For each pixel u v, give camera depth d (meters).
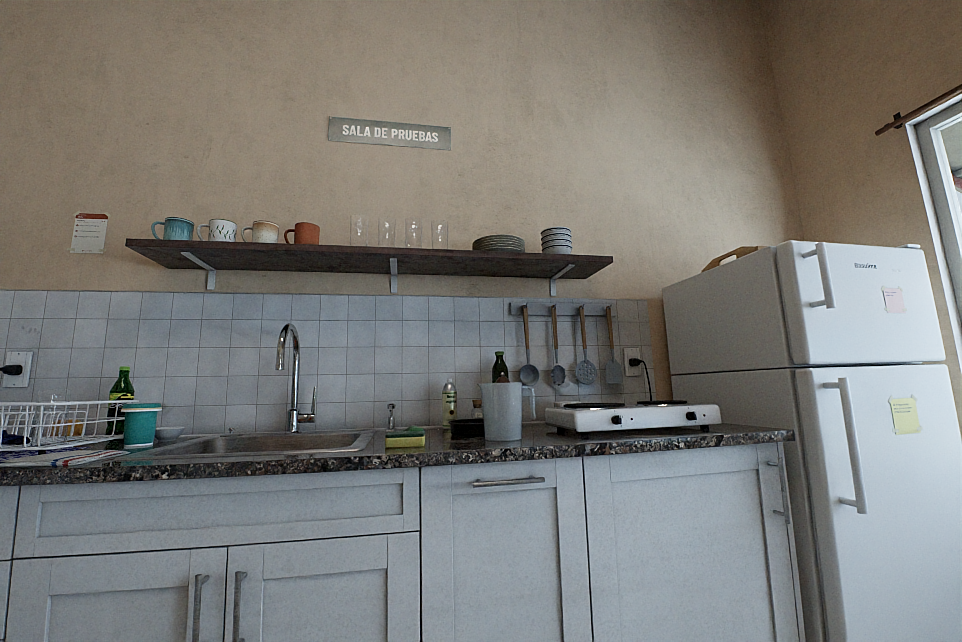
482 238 1.471
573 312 1.670
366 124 1.655
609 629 0.941
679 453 1.050
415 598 0.875
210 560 0.813
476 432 1.158
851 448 1.003
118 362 1.337
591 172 1.826
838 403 1.081
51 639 0.744
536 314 1.638
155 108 1.508
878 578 1.016
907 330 1.175
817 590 1.047
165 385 1.353
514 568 0.932
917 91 1.527
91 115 1.459
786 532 1.071
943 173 1.499
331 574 0.859
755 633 1.015
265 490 0.855
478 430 1.158
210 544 0.819
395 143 1.665
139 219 1.432
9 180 1.369
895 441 1.098
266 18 1.655
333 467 0.852
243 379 1.403
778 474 1.096
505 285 1.656
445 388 1.439
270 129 1.579
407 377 1.511
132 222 1.426
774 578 1.042
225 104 1.562
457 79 1.776
